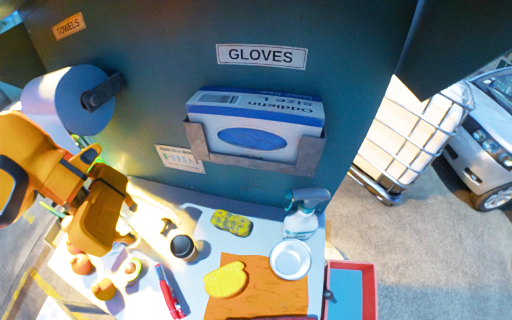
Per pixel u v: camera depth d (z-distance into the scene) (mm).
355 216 1528
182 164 538
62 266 415
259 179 511
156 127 446
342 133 343
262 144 322
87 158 249
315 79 279
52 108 225
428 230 1338
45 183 188
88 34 270
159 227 553
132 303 382
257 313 388
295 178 475
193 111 290
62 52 306
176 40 272
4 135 136
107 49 295
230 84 321
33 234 1262
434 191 1641
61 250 453
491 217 1279
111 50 297
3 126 134
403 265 1164
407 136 1154
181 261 481
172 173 595
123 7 229
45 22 241
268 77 297
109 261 457
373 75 246
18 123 154
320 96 300
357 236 1396
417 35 171
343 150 373
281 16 219
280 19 222
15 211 145
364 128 321
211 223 540
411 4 153
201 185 607
